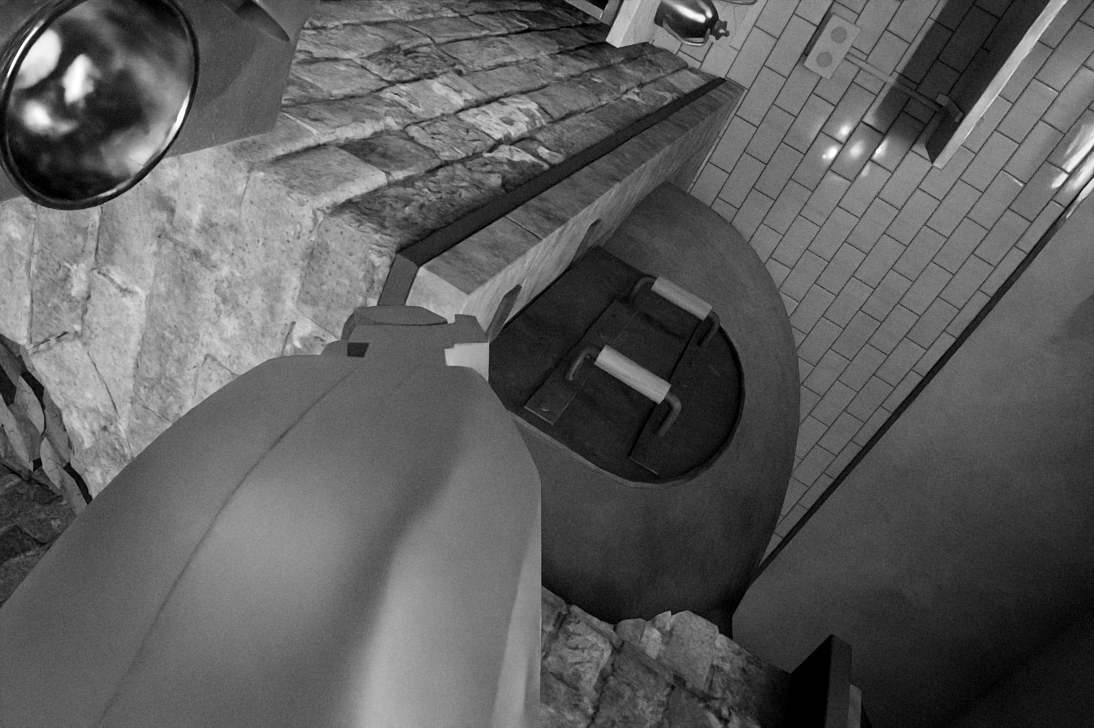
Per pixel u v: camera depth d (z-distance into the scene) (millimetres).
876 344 2416
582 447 818
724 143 2332
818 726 1128
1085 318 2190
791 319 2475
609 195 1111
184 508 60
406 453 69
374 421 74
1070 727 2316
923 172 2181
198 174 786
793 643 2976
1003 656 2698
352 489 63
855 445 2570
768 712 1233
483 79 1304
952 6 1998
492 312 842
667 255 1393
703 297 1377
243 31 561
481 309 787
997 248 2193
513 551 78
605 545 1211
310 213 756
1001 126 2069
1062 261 2153
